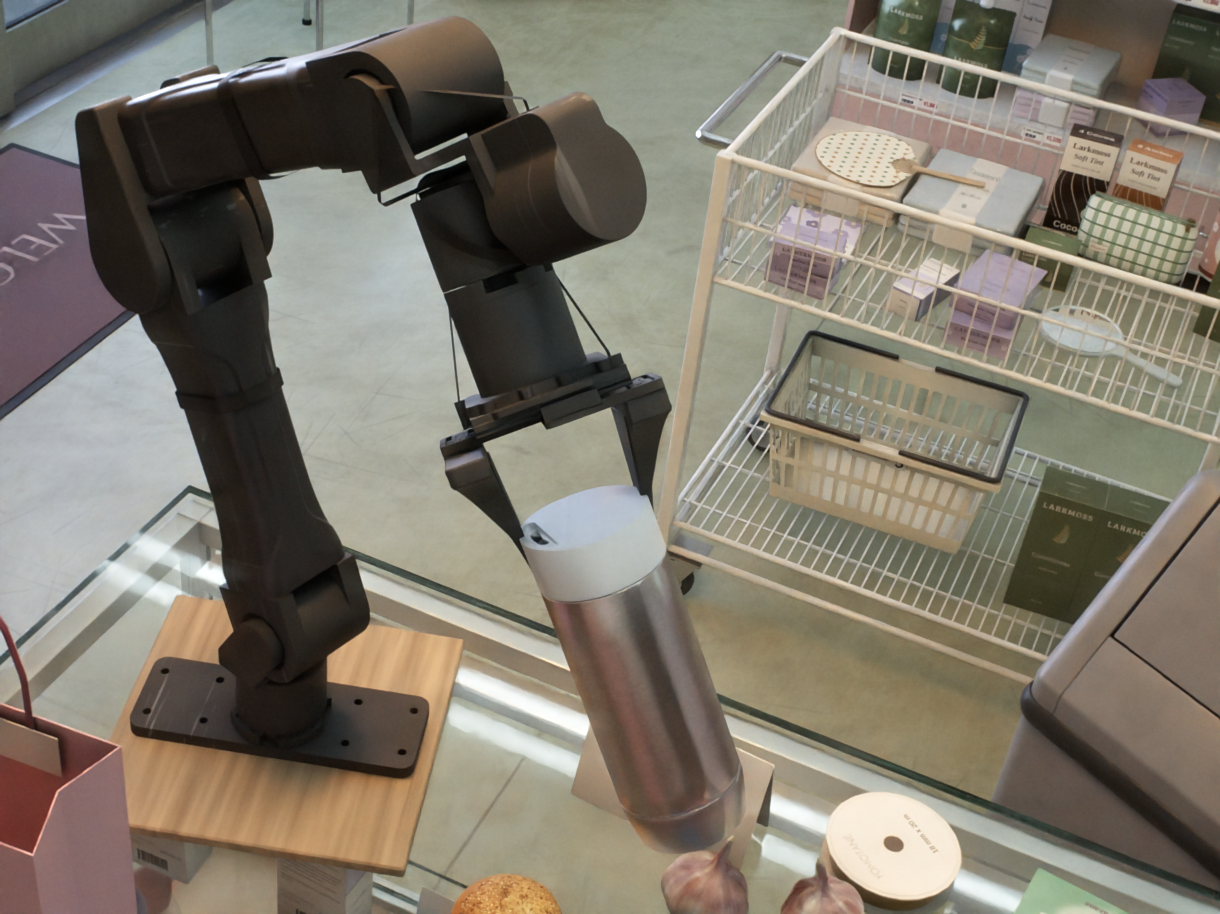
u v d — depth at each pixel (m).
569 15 4.498
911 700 2.622
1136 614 1.701
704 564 2.824
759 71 2.531
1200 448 3.225
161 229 0.999
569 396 0.834
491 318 0.844
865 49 3.827
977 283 2.298
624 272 3.518
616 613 0.884
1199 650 1.659
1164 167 2.461
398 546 2.784
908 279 2.356
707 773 0.928
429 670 1.274
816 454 2.811
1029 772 1.788
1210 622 1.661
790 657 2.670
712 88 4.238
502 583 2.739
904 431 2.794
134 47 4.095
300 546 1.099
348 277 3.401
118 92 3.916
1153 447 3.213
